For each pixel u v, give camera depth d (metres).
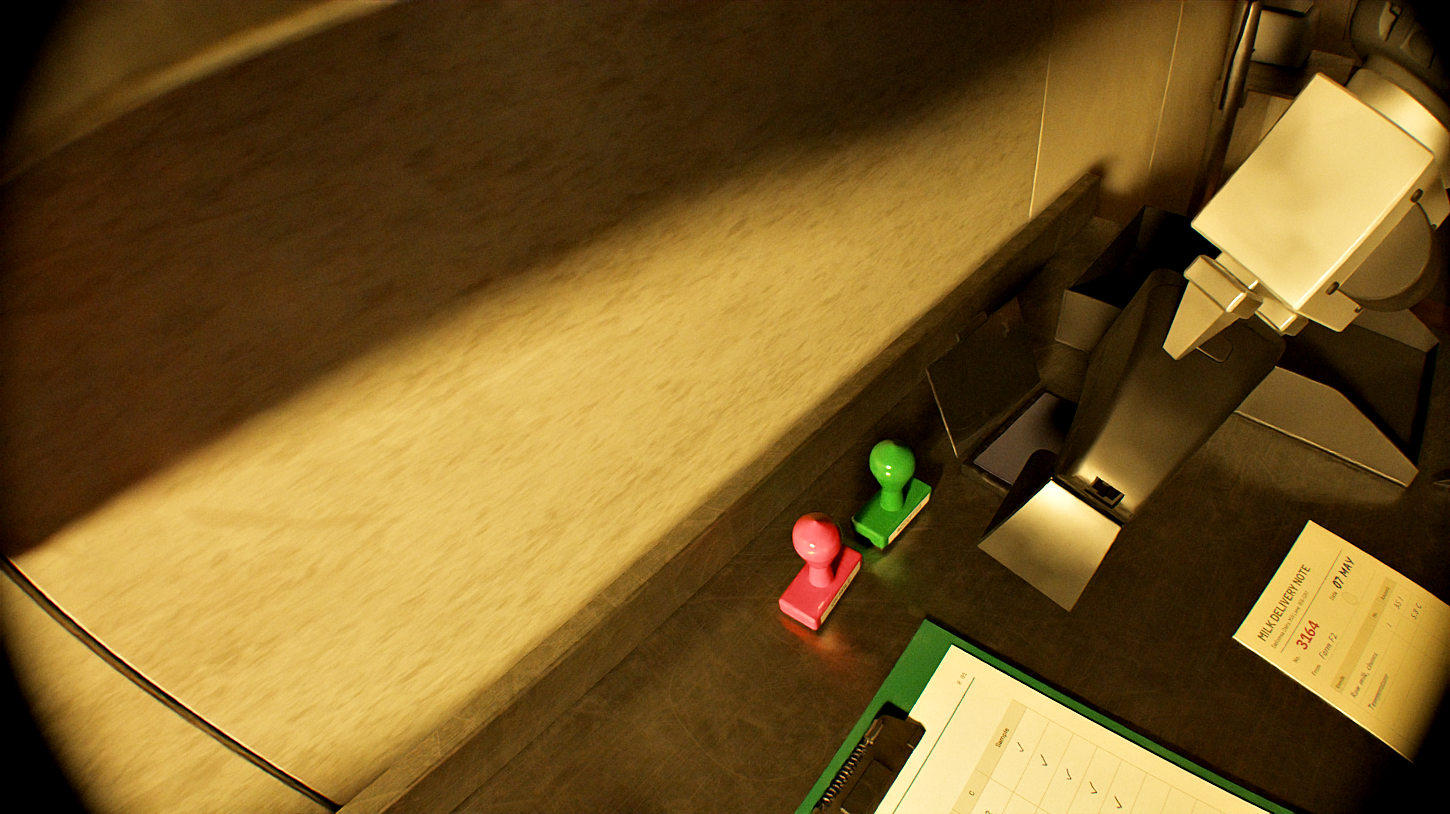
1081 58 0.756
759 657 0.432
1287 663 0.368
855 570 0.458
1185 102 1.161
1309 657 0.368
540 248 0.362
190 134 0.231
